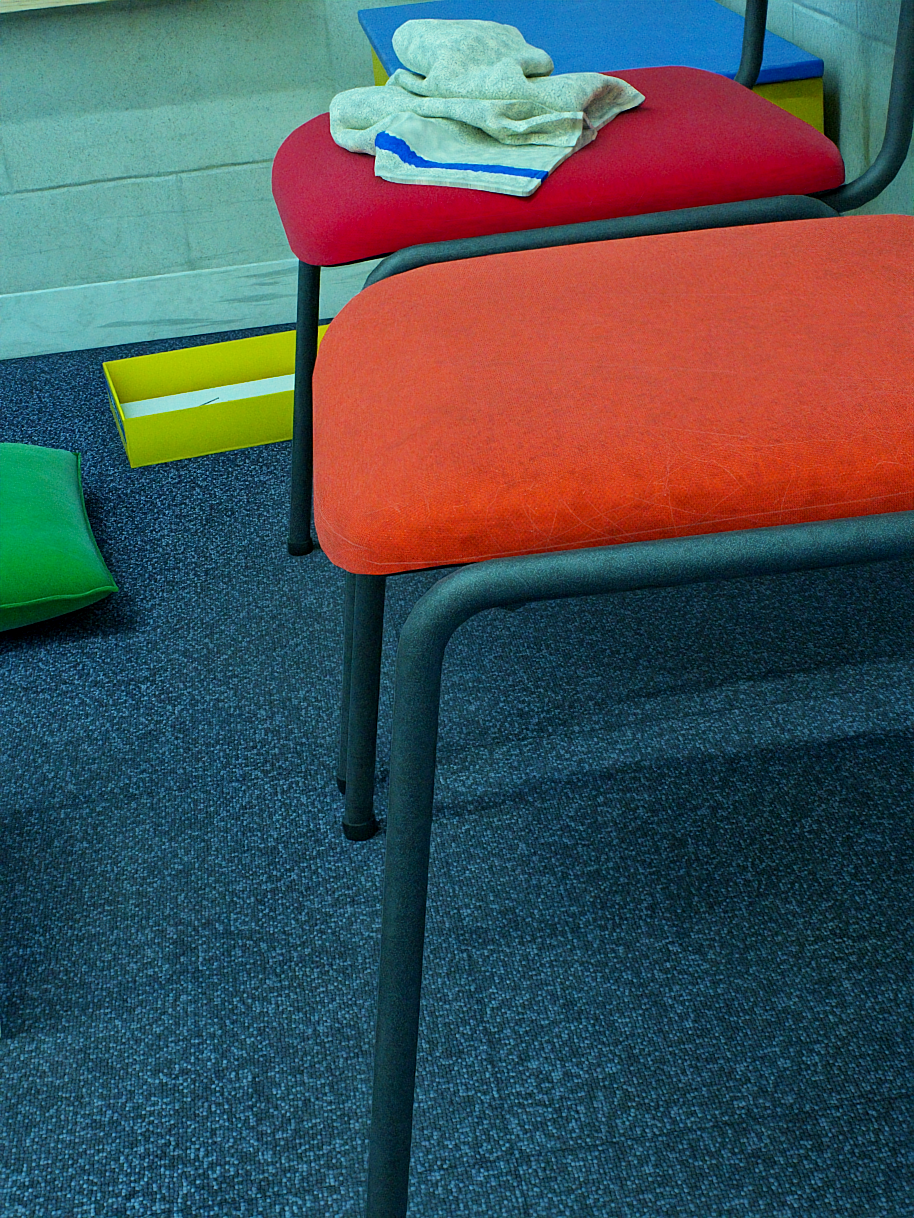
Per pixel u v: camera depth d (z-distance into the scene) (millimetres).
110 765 1648
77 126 2639
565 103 1524
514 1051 1252
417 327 1130
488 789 1552
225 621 1887
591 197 1439
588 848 1460
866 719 1596
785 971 1301
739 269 1157
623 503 904
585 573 890
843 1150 1141
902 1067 1202
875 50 1844
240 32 2614
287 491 2183
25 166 2652
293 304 2765
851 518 900
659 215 1433
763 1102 1185
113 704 1750
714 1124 1172
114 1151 1202
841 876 1395
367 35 2422
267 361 2538
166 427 2291
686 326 1067
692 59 2010
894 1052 1216
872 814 1465
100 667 1821
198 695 1750
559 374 1016
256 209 2714
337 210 1467
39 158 2650
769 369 992
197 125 2657
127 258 2720
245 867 1482
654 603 1832
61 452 2149
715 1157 1146
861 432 922
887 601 1788
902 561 1863
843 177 1486
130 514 2166
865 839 1436
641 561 890
